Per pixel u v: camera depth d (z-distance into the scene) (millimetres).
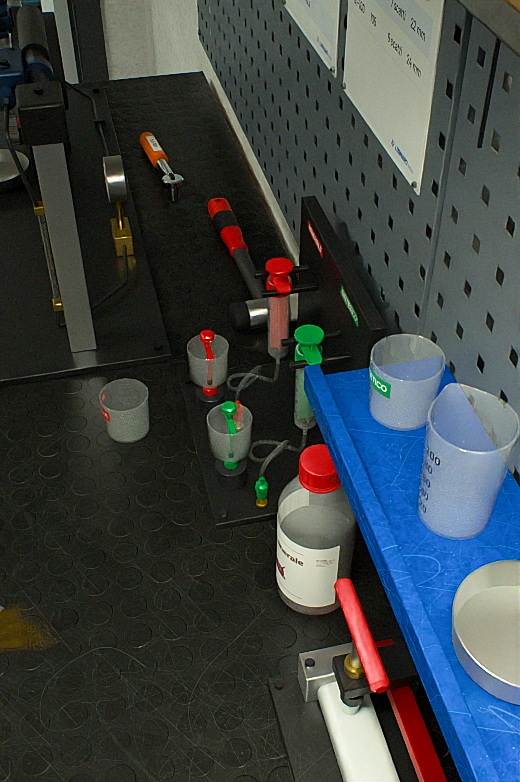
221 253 1227
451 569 553
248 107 1272
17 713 738
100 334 1083
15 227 1256
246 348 1079
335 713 703
